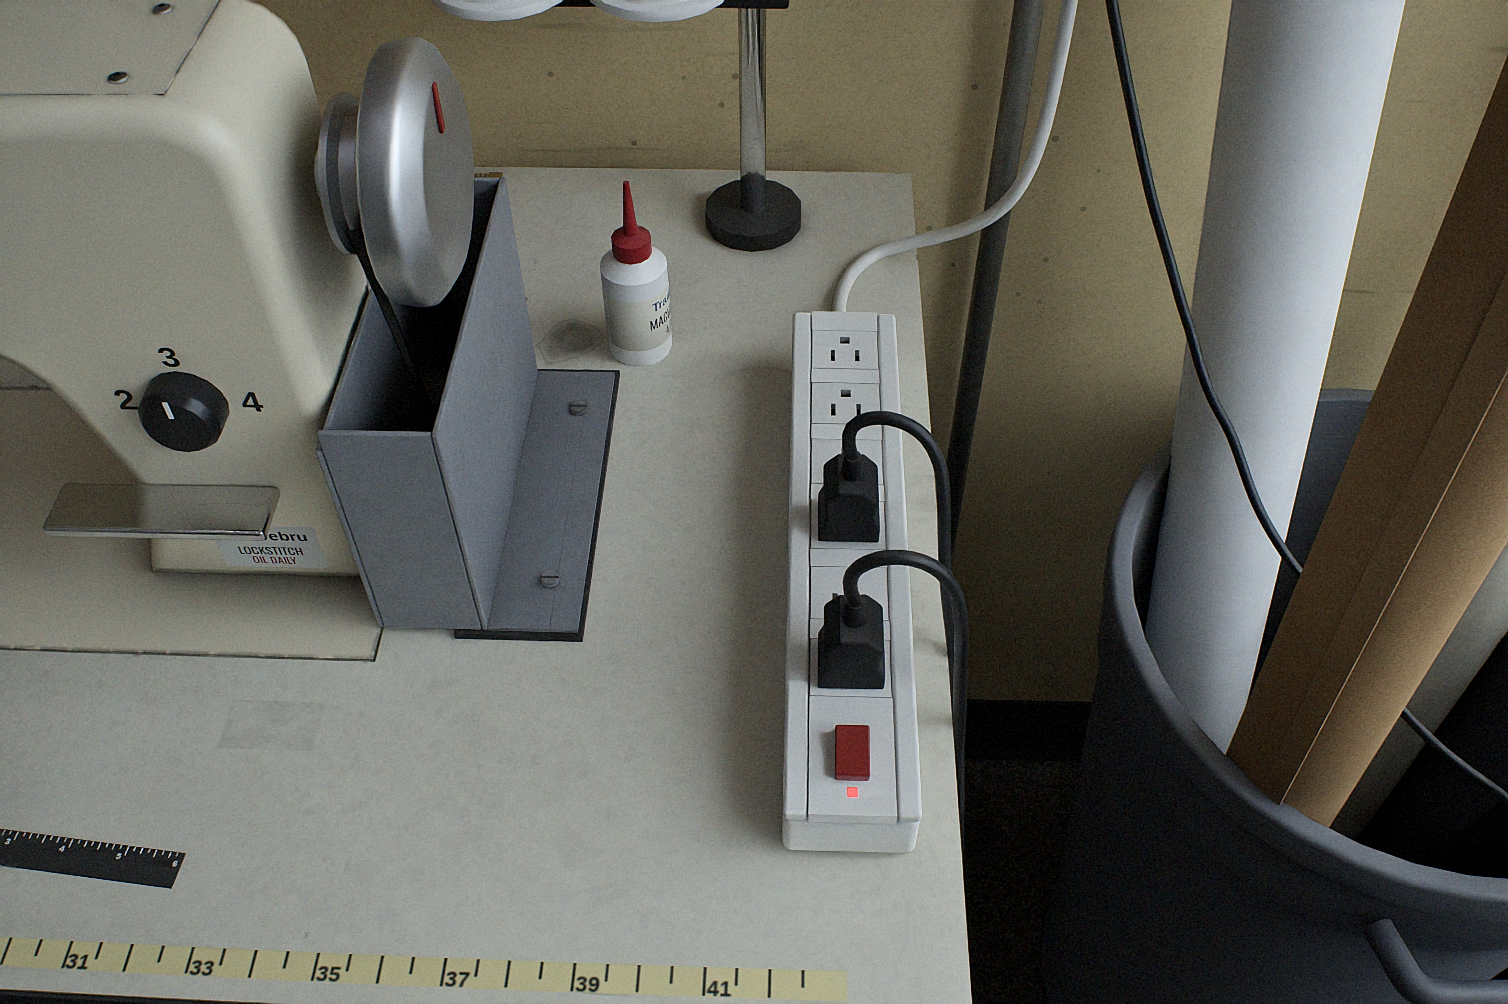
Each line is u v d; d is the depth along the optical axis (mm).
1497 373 451
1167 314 989
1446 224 450
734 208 824
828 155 895
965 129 877
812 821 534
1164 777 826
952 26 822
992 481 1133
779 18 822
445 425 540
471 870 553
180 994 518
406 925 537
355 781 580
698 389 738
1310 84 671
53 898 544
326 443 533
